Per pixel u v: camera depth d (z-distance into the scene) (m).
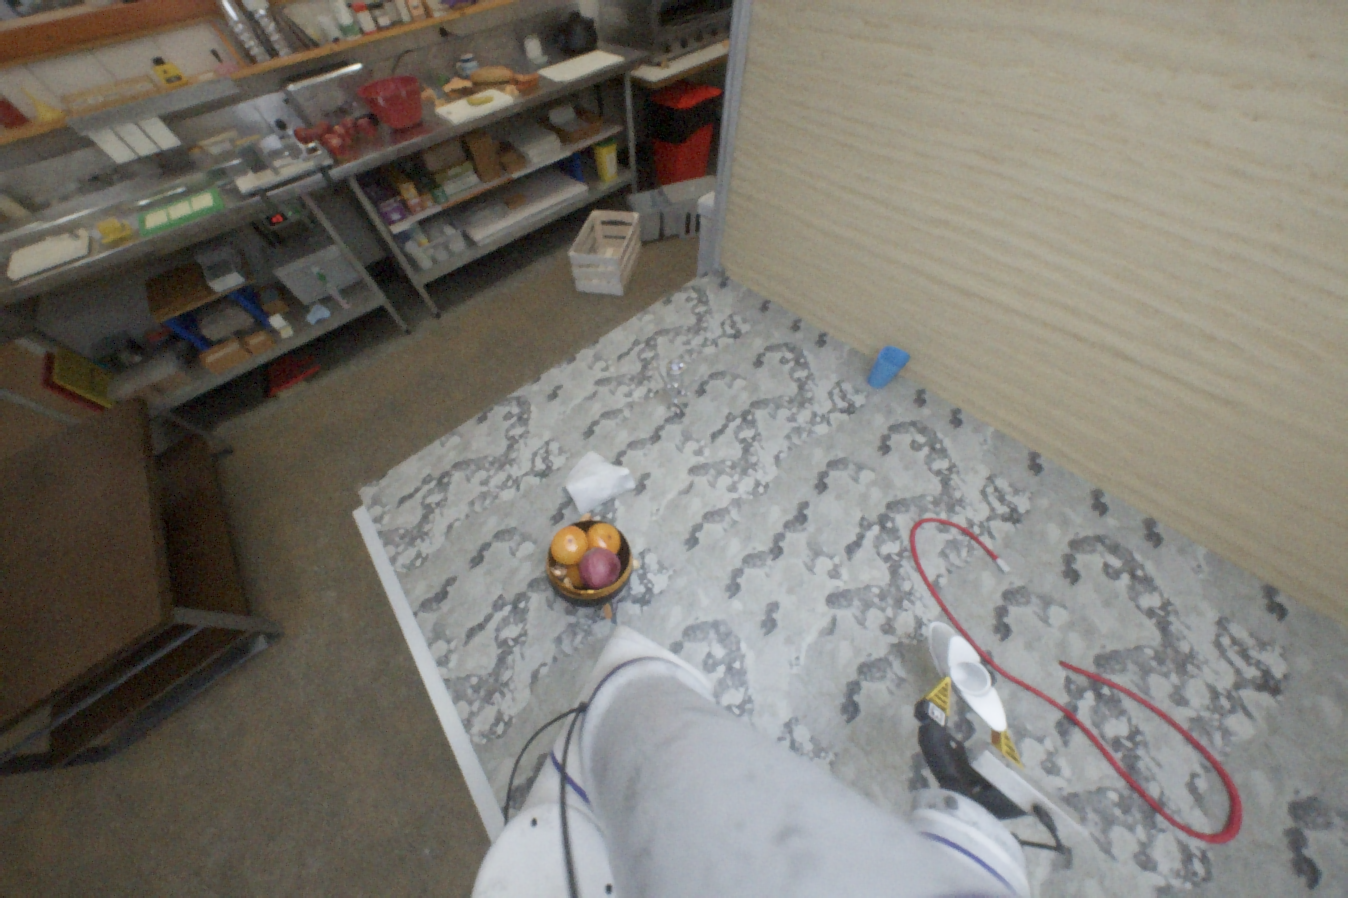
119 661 1.344
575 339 2.276
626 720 0.317
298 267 2.039
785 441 0.953
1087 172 0.595
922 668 0.682
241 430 2.100
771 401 1.023
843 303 1.044
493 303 2.526
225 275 1.839
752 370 1.086
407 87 1.901
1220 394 0.621
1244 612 0.688
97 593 1.193
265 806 1.223
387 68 2.070
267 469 1.943
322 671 1.421
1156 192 0.558
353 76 1.871
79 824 1.237
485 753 0.667
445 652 0.758
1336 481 0.582
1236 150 0.493
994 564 0.764
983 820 0.392
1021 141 0.629
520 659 0.741
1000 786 0.397
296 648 1.471
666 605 0.772
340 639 1.476
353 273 2.213
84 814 1.249
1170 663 0.658
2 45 1.418
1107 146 0.567
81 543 1.294
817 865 0.111
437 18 1.971
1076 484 0.837
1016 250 0.711
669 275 2.535
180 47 1.665
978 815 0.395
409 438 1.976
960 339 0.871
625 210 3.030
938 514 0.826
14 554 1.292
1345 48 0.413
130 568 1.229
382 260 2.656
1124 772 0.584
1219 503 0.697
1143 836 0.554
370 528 0.920
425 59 2.142
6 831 1.242
